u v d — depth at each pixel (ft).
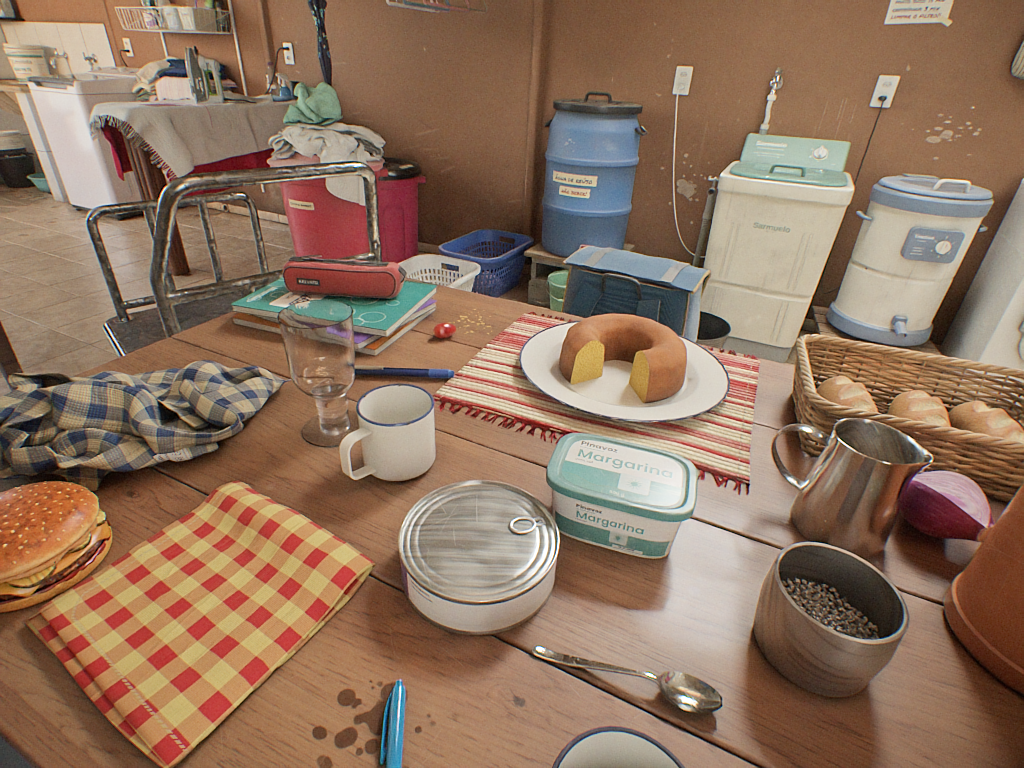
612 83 9.076
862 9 7.303
